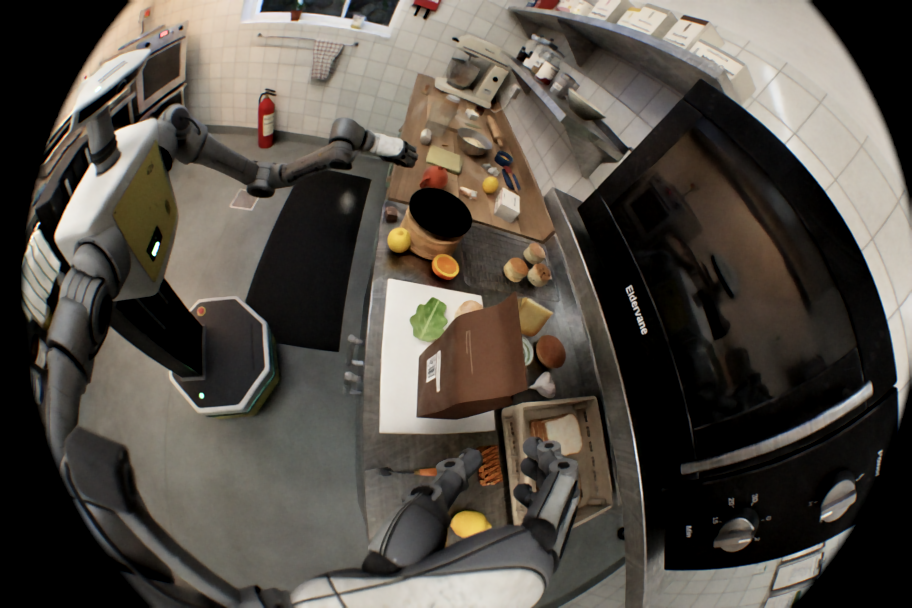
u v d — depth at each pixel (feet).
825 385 0.231
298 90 4.991
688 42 1.043
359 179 6.650
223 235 4.158
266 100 4.593
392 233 2.155
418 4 3.665
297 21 3.399
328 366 4.173
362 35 4.186
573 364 2.618
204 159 1.394
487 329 1.254
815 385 0.263
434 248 2.335
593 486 1.870
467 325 1.313
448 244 2.330
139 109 1.666
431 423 1.704
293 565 2.113
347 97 5.571
